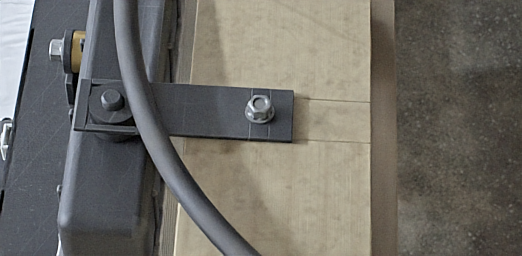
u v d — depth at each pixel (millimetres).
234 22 690
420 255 2187
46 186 706
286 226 622
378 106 1362
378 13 1431
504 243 2205
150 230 647
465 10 2484
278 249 615
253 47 681
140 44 663
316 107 661
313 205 629
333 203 630
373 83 1378
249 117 651
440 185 2265
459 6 2489
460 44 2438
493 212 2238
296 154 645
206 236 609
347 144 649
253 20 691
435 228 2217
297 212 627
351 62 678
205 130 647
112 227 636
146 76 651
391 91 1373
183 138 1036
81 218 636
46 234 690
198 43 681
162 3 713
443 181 2270
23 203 700
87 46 696
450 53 2426
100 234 638
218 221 606
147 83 648
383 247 1269
